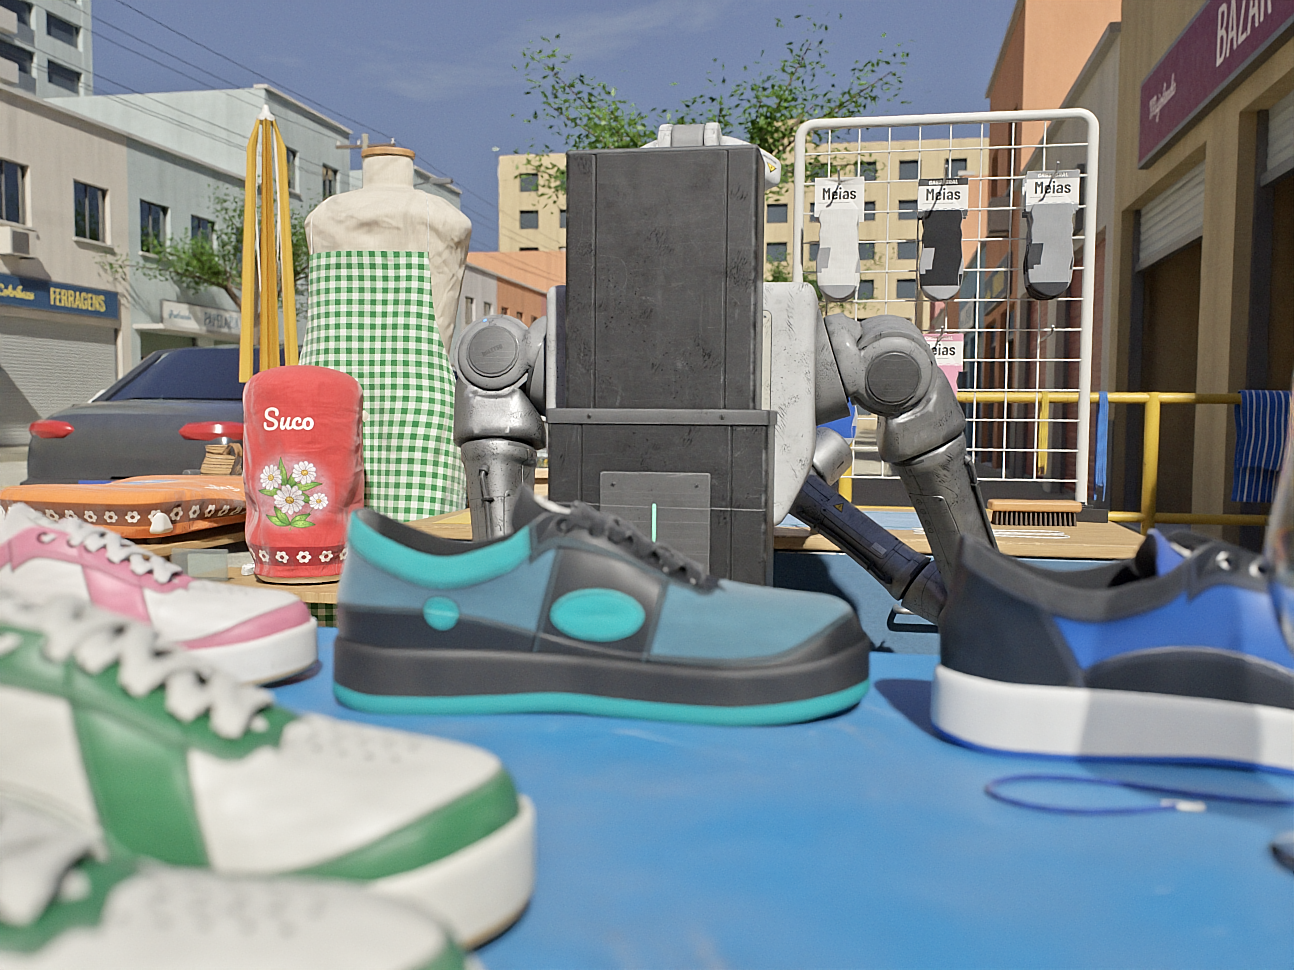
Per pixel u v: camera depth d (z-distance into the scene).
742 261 1.171
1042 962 0.346
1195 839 0.448
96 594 0.664
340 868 0.324
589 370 1.206
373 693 0.621
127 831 0.331
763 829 0.455
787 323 1.283
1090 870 0.417
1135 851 0.435
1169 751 0.539
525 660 0.621
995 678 0.556
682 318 1.185
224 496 2.230
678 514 1.181
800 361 1.283
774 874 0.410
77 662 0.343
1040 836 0.450
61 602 0.361
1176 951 0.354
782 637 0.607
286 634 0.677
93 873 0.247
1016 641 0.549
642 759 0.546
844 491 4.336
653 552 0.649
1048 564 1.713
